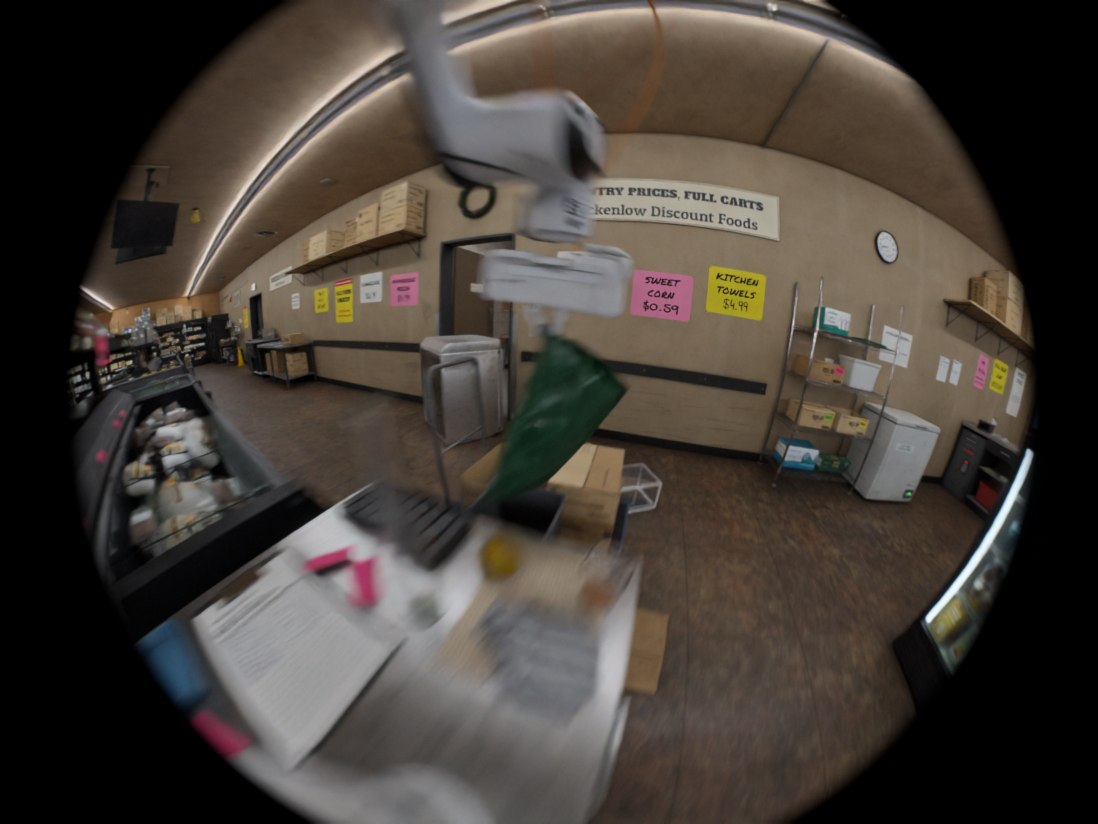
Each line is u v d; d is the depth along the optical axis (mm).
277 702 112
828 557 1161
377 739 129
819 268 1753
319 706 135
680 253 2199
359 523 423
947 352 1229
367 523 409
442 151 206
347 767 85
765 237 1865
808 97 756
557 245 2531
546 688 211
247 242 3372
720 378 2378
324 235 2999
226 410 2722
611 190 2193
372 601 297
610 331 2623
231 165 1160
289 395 3614
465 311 3627
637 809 265
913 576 720
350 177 2455
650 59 966
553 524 841
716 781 295
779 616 896
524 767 133
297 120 1099
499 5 581
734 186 1818
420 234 2838
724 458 2550
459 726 169
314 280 3897
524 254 341
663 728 541
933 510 1158
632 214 2212
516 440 431
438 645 264
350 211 3220
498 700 207
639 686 717
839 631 683
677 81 1123
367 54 738
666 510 1813
